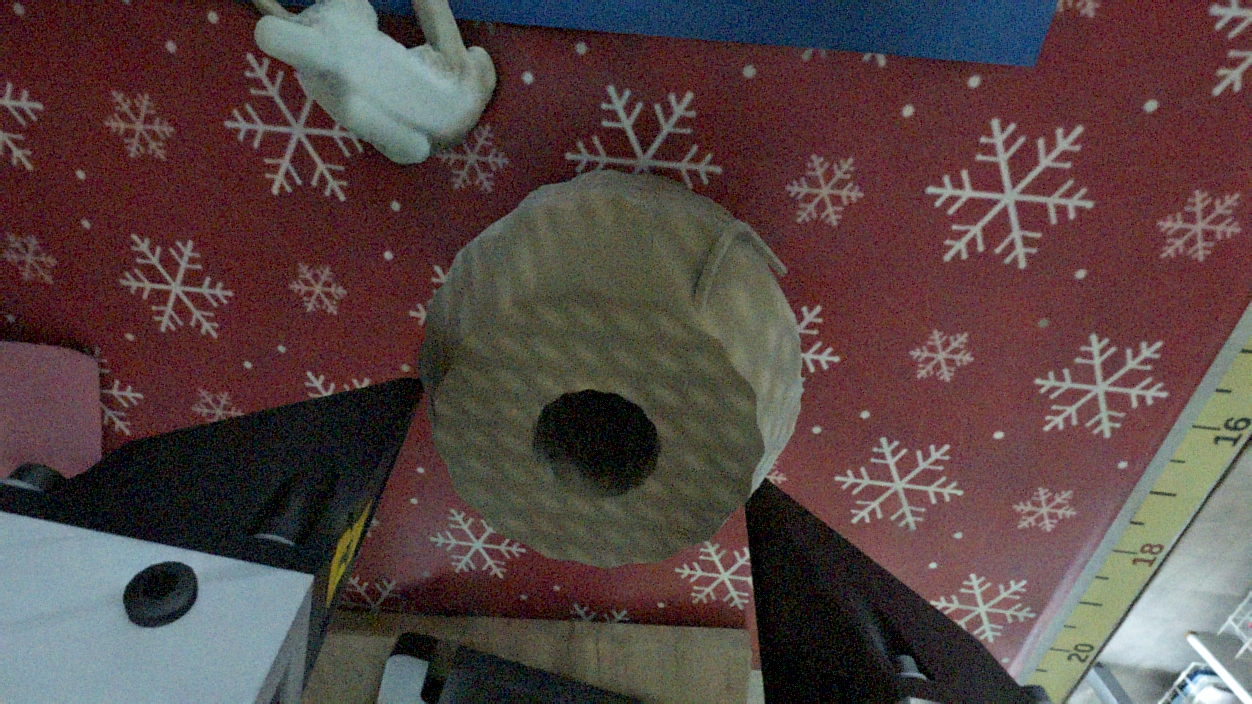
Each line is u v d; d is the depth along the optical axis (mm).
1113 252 149
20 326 192
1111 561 194
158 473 74
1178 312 155
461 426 104
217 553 66
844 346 168
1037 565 197
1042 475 181
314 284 175
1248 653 1330
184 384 196
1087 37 129
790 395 109
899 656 93
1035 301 157
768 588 125
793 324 112
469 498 112
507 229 106
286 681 72
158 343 190
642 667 221
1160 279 151
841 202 150
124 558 60
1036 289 155
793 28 132
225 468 79
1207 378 162
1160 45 129
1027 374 166
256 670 57
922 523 194
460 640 224
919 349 166
